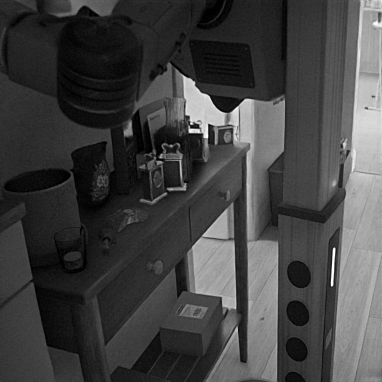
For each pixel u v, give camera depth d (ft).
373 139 17.037
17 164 3.833
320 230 3.558
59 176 3.703
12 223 2.711
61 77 1.815
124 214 4.058
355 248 10.349
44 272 3.390
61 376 4.765
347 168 13.110
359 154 15.557
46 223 3.380
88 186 4.184
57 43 1.784
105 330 3.578
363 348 7.673
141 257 3.962
